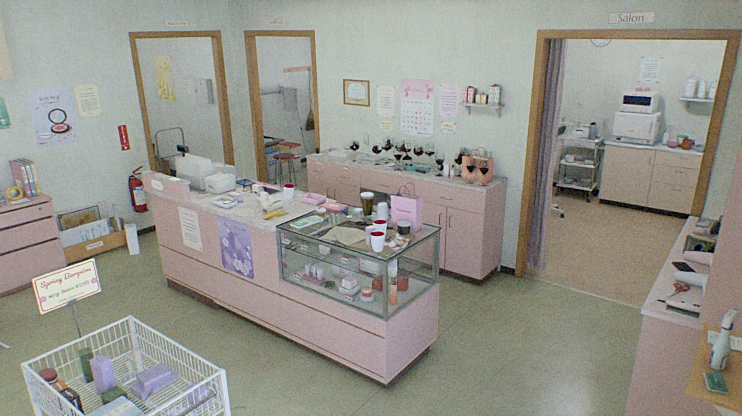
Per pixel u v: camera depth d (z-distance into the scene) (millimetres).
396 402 3127
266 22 5680
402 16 4645
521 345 3670
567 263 4914
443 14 4402
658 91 6136
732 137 3416
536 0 3917
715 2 3272
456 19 4345
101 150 5152
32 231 4468
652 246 5270
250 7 5764
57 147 4823
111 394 2241
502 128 4369
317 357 3557
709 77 5797
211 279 4051
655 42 6015
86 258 5111
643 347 2549
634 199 6221
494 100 4238
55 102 4732
